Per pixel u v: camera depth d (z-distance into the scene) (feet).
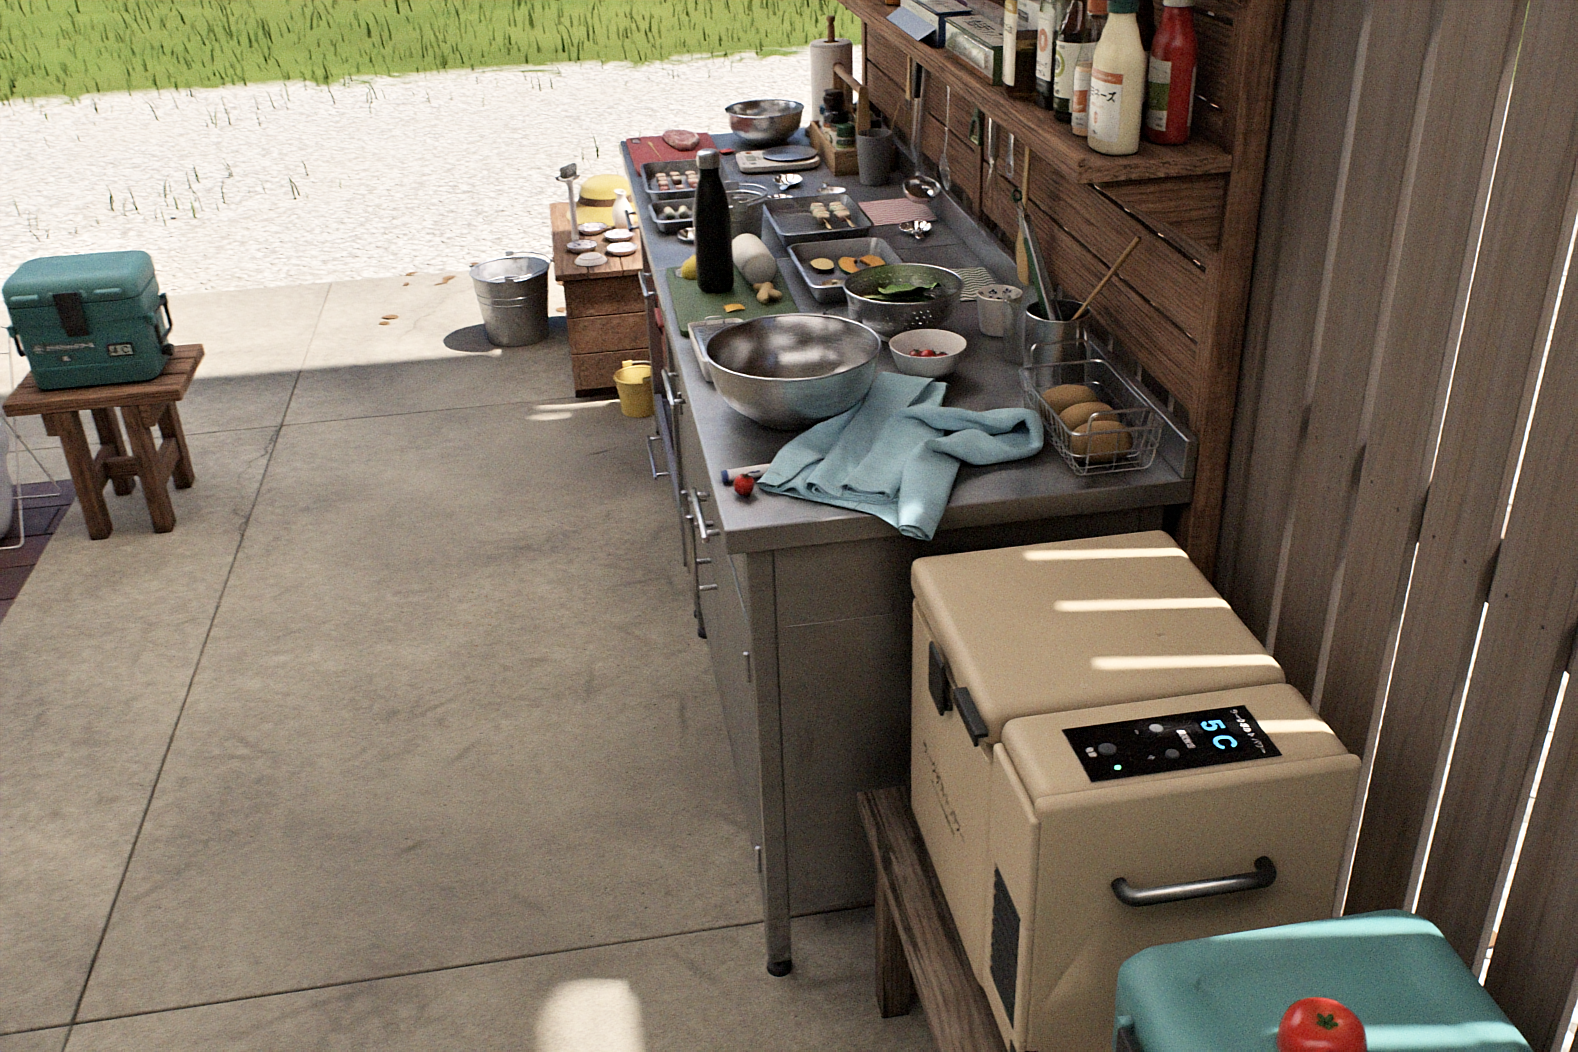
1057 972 5.058
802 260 9.297
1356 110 5.234
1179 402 6.989
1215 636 5.517
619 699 9.864
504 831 8.693
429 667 10.287
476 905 8.141
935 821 6.198
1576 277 4.126
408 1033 7.339
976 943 5.680
